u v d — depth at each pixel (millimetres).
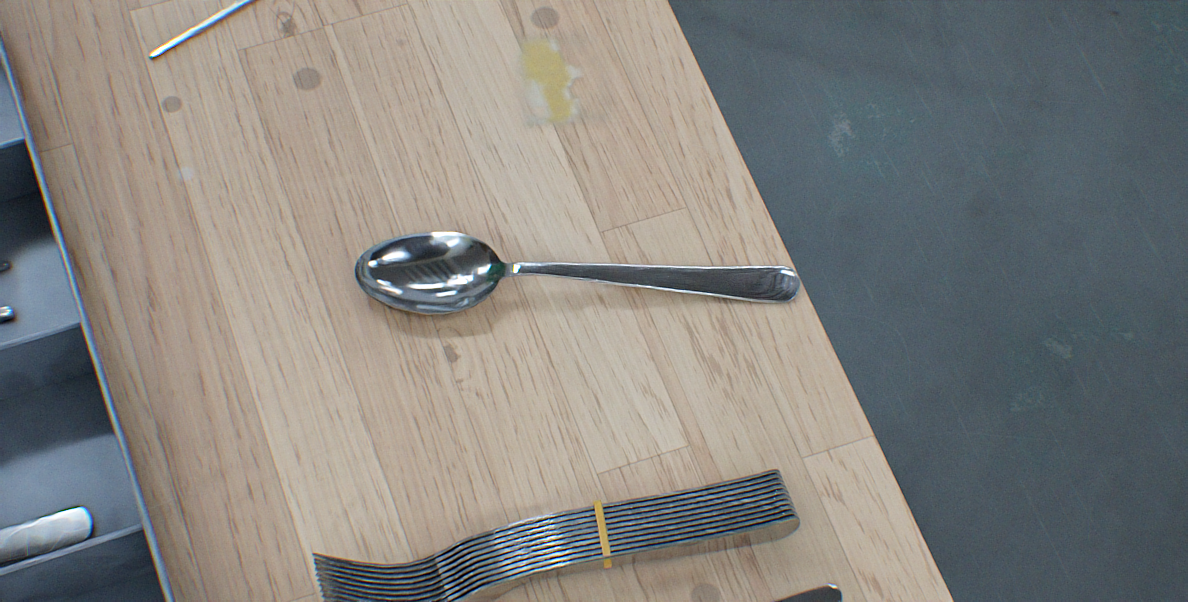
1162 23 2185
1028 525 1904
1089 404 1965
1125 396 1970
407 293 1013
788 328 1012
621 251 1031
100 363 939
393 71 1082
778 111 2122
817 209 2065
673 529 943
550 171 1053
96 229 1032
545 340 1006
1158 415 1961
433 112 1070
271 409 985
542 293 1019
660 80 1082
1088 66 2157
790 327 1012
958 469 1930
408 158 1056
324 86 1076
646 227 1038
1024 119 2123
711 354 1004
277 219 1037
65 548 901
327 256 1027
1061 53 2164
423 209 1041
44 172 1048
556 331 1009
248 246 1029
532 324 1010
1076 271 2036
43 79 1075
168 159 1053
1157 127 2121
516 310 1014
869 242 2048
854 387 1970
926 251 2044
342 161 1054
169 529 955
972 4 2193
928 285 2025
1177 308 2018
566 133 1065
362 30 1094
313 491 965
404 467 972
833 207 2067
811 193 2074
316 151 1057
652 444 980
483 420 985
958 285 2026
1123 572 1883
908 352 1989
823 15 2182
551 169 1054
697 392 994
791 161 2092
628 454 977
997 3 2194
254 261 1025
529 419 985
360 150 1057
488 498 965
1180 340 2001
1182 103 2136
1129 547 1895
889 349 1990
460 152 1058
